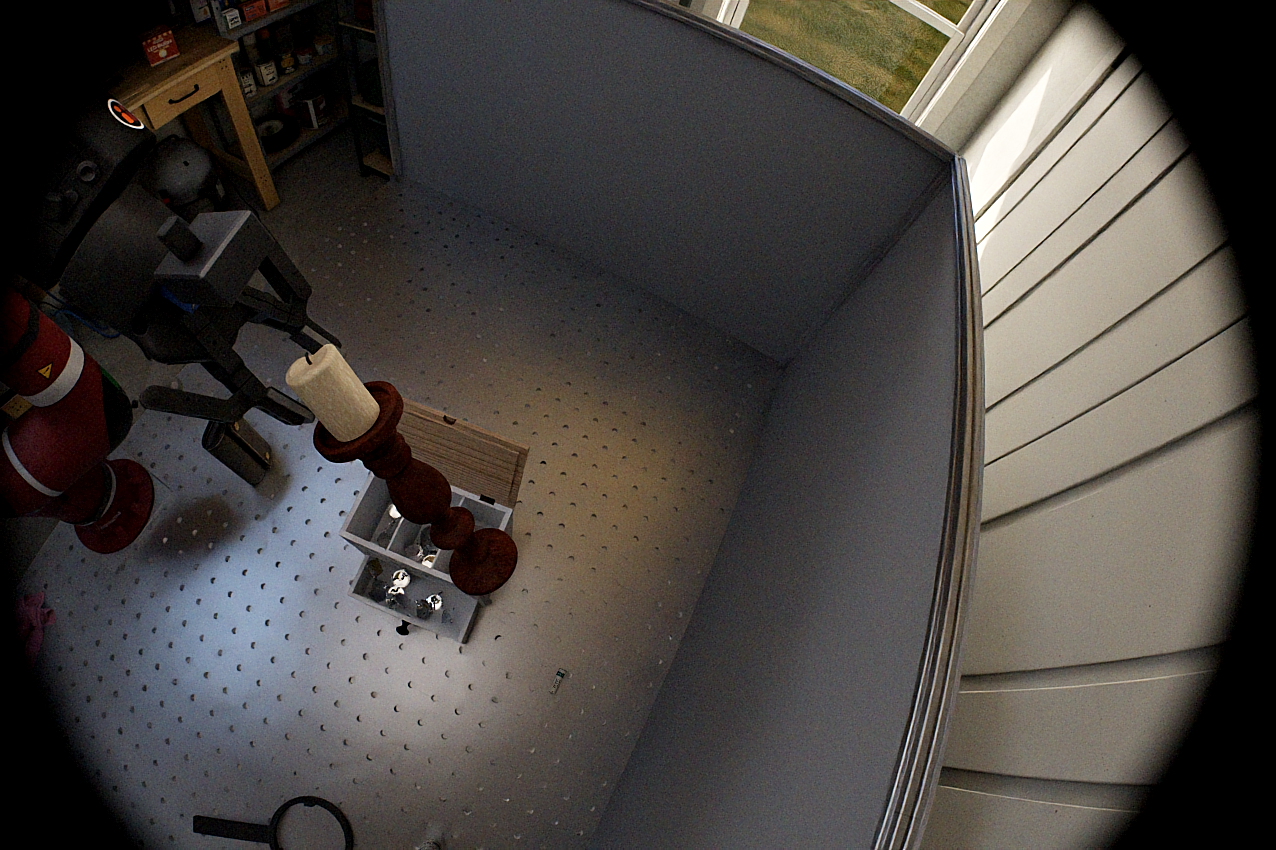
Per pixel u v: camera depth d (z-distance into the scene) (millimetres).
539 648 887
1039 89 996
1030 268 794
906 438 530
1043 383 643
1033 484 579
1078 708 356
